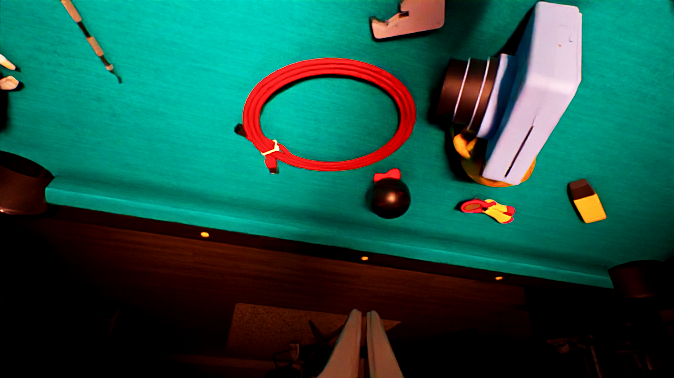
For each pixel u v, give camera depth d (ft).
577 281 2.610
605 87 1.409
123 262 9.290
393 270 9.217
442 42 1.274
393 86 1.374
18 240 8.432
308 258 8.780
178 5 1.193
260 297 11.163
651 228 2.253
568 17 1.077
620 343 14.367
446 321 12.639
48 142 1.761
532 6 1.163
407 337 14.546
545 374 13.236
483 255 2.387
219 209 2.076
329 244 2.250
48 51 1.349
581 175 1.851
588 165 1.786
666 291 2.692
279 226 2.097
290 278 9.846
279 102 1.516
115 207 1.967
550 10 1.099
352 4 1.174
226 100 1.516
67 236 8.196
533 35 1.043
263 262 9.044
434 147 1.712
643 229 2.266
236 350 17.076
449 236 2.409
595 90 1.421
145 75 1.424
